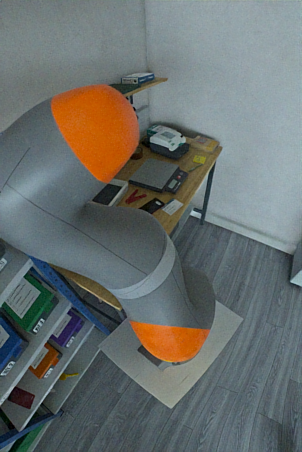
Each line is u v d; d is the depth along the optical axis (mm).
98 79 1029
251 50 945
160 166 1290
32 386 853
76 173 186
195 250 2022
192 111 1497
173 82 1374
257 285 1757
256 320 1555
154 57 1262
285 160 1382
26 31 582
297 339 1390
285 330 1461
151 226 301
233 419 1066
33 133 158
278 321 1522
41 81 730
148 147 1534
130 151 218
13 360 631
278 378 1212
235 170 1695
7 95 628
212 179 1763
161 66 1304
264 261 1908
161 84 1429
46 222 203
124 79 1113
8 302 743
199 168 1347
